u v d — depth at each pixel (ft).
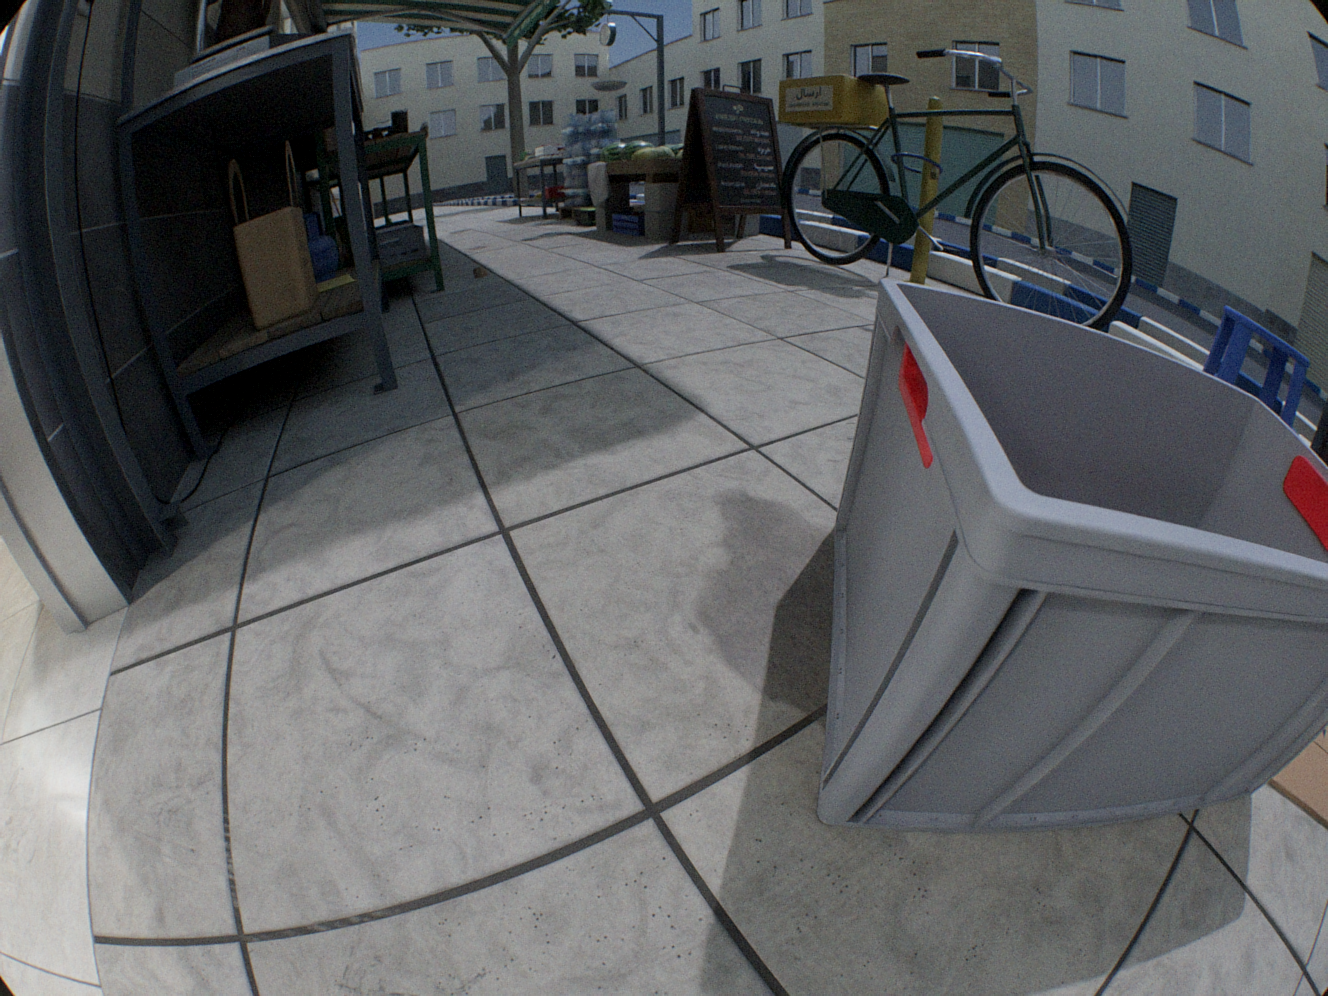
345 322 2.968
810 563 1.910
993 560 0.526
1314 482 0.695
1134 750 0.726
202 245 3.088
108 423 1.401
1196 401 1.207
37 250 0.721
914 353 0.964
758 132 7.235
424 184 5.271
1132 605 0.531
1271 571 0.362
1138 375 1.276
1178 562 0.429
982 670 0.647
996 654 0.613
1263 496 1.024
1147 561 0.447
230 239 3.898
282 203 6.497
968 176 4.570
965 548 0.571
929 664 0.665
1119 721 0.681
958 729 0.793
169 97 1.248
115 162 1.269
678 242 8.731
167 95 1.221
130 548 1.693
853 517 1.814
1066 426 1.502
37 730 0.802
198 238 2.974
